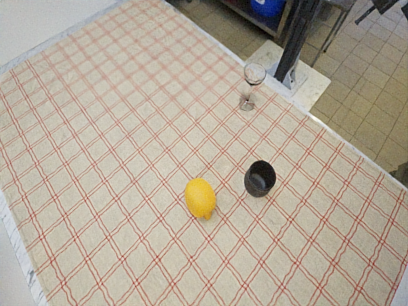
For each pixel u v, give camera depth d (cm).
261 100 63.0
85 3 77.6
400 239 46.0
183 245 45.5
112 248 45.2
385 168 134.0
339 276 42.9
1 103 62.6
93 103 62.6
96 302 41.0
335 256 44.6
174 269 43.5
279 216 48.2
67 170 53.2
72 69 68.8
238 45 185.5
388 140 143.1
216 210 48.8
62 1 72.0
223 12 206.8
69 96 63.8
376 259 44.2
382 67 173.7
